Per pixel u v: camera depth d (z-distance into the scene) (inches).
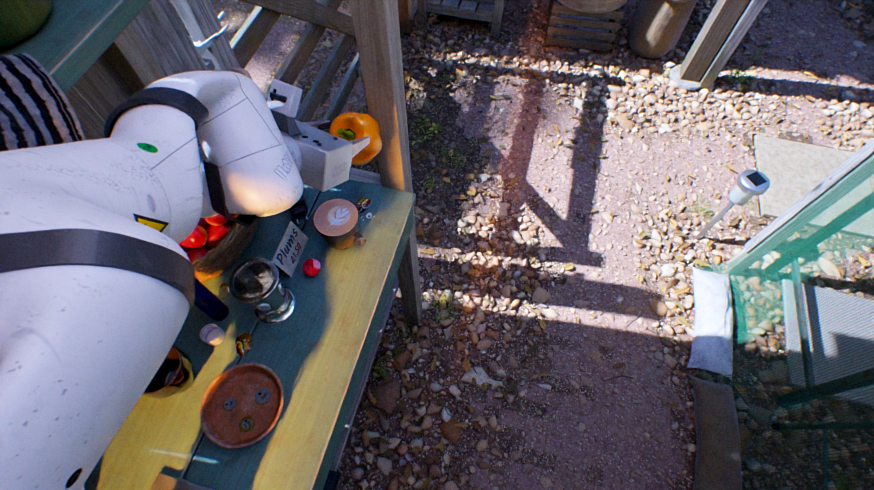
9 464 6.70
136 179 11.05
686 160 80.18
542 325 65.12
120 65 32.72
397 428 59.69
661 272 69.77
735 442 54.82
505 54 94.65
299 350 30.34
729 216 74.61
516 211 75.90
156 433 27.91
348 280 32.80
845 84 89.09
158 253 8.62
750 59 92.25
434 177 78.90
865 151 46.85
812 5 100.90
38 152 9.76
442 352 64.57
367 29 24.53
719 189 77.06
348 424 45.84
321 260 33.61
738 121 84.59
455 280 69.39
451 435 58.60
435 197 76.85
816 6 100.72
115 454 27.37
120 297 7.87
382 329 50.67
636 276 69.20
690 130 83.93
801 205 54.86
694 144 81.92
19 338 7.02
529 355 64.02
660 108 86.56
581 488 55.59
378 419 60.27
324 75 70.90
